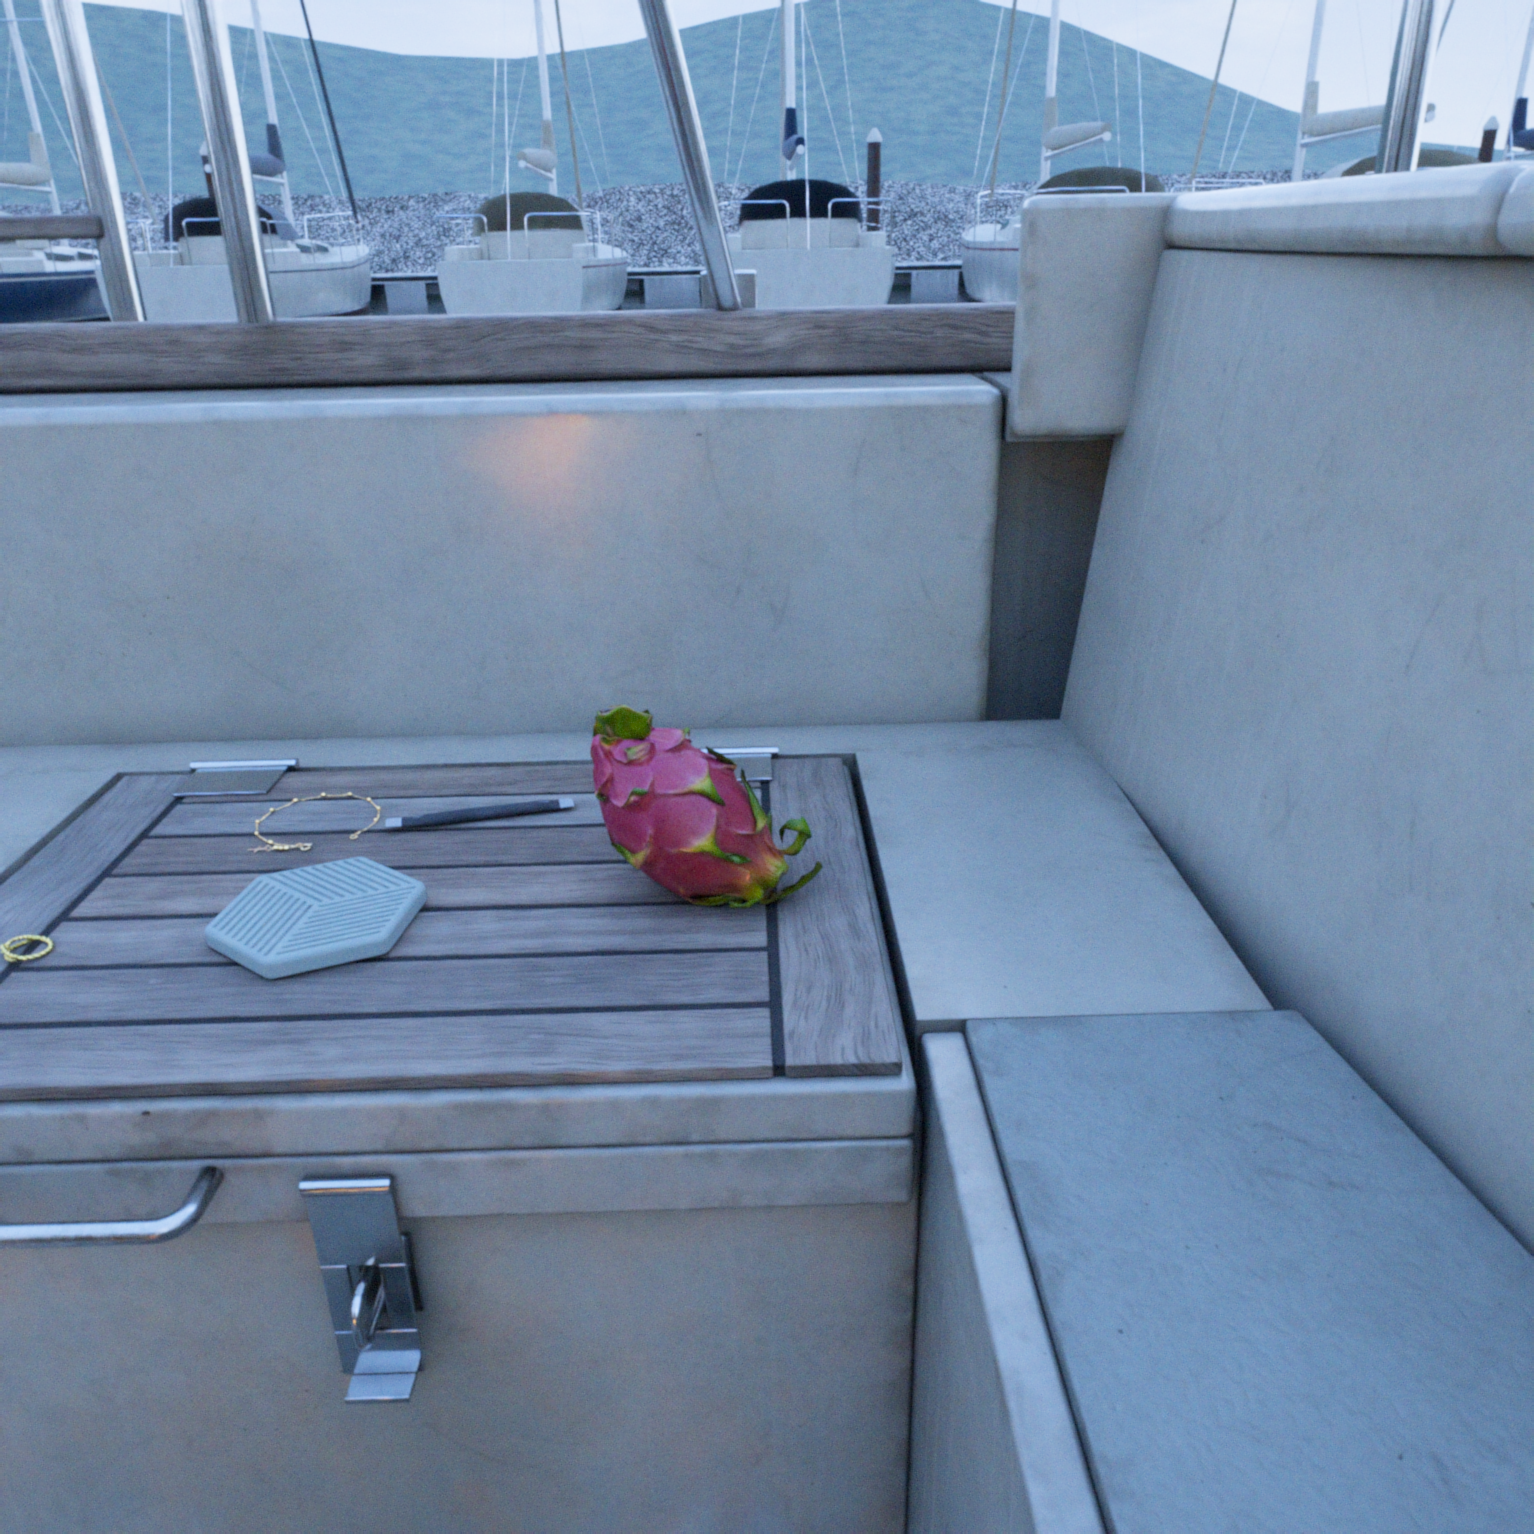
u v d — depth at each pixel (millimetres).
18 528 804
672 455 794
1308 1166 453
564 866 679
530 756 830
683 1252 569
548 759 825
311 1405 604
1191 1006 548
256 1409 604
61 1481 622
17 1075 516
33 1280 567
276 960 575
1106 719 791
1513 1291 398
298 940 590
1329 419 556
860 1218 563
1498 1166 438
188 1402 601
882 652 852
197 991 572
